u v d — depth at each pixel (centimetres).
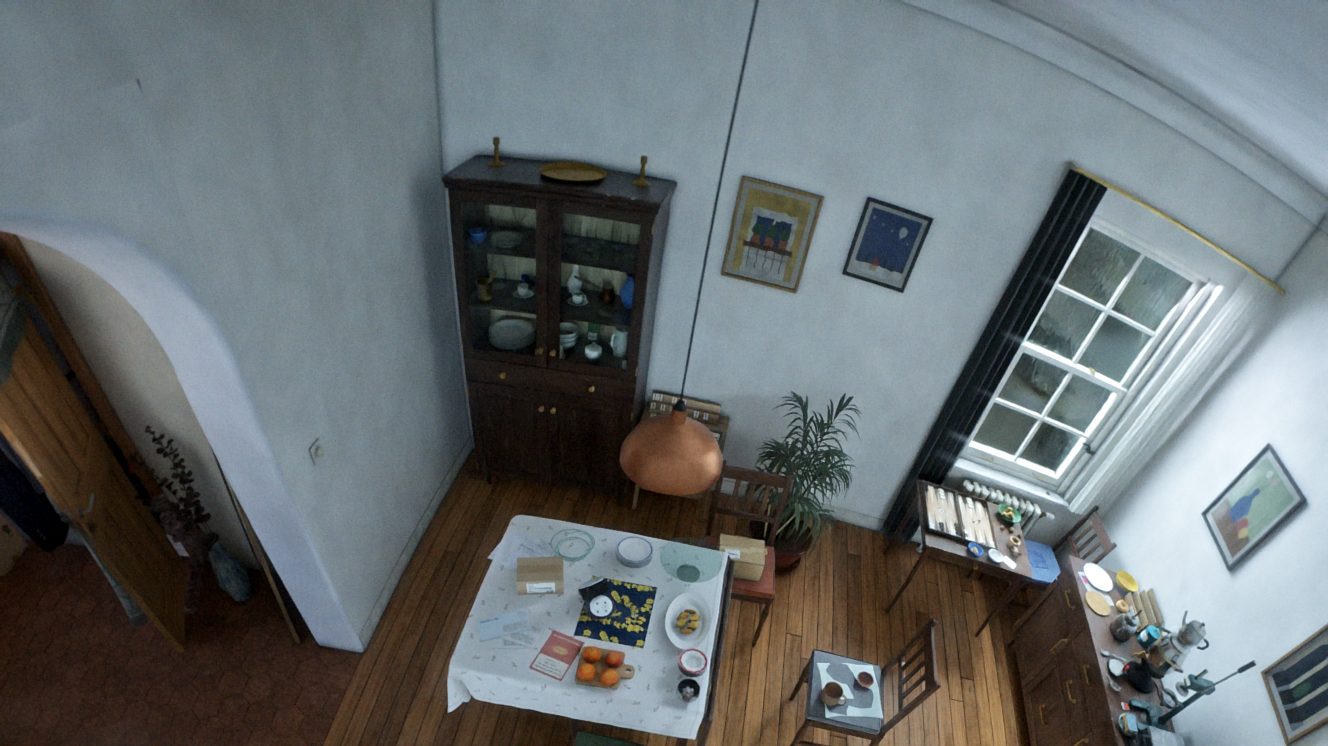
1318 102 64.9
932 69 183.6
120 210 91.5
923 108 198.8
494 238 239.2
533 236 254.3
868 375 326.8
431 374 297.5
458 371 330.2
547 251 239.5
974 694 382.6
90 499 189.6
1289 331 221.0
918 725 361.2
